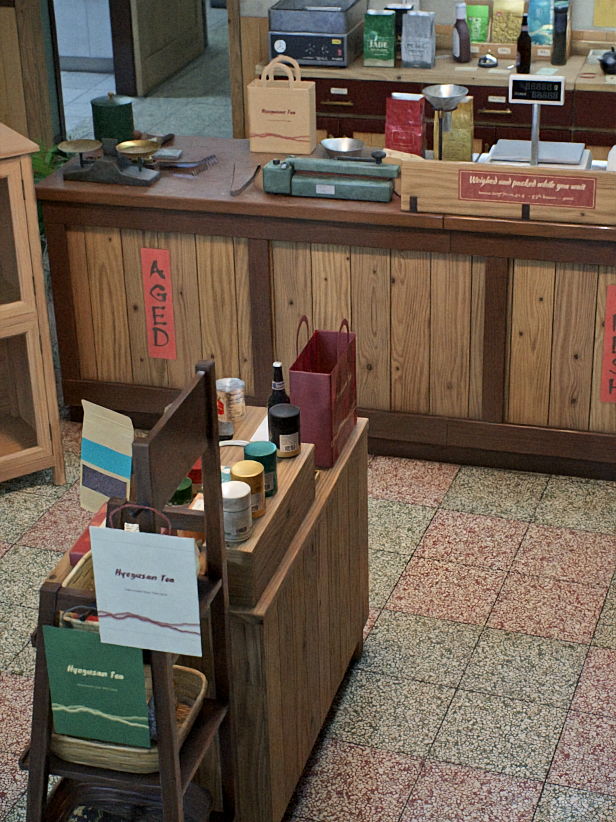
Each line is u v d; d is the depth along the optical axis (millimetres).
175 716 2878
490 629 4390
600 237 4714
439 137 4924
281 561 3388
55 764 3042
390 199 4967
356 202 4947
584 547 4769
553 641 4333
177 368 5359
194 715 3088
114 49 9391
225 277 5156
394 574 4655
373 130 6502
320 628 3719
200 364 2882
